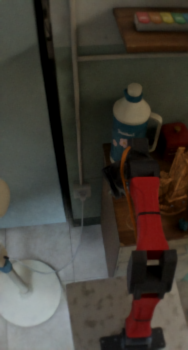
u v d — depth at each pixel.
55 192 1.573
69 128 1.166
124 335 0.787
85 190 1.490
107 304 0.956
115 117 0.998
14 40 0.848
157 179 0.702
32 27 0.823
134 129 0.999
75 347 0.878
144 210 0.654
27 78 0.970
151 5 0.790
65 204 1.984
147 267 0.641
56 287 1.654
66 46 0.871
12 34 0.831
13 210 1.673
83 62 0.927
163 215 1.083
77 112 1.079
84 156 1.323
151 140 1.275
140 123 0.980
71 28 0.809
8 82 0.972
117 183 0.887
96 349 0.876
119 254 1.121
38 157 1.319
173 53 0.921
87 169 1.406
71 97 1.040
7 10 0.766
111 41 0.876
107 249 1.569
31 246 1.819
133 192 0.706
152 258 0.637
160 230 0.627
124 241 1.027
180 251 1.180
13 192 1.522
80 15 0.793
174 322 0.923
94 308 0.949
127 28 0.719
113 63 0.944
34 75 0.965
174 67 0.984
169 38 0.699
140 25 0.699
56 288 1.651
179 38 0.701
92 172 1.431
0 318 1.574
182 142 1.127
